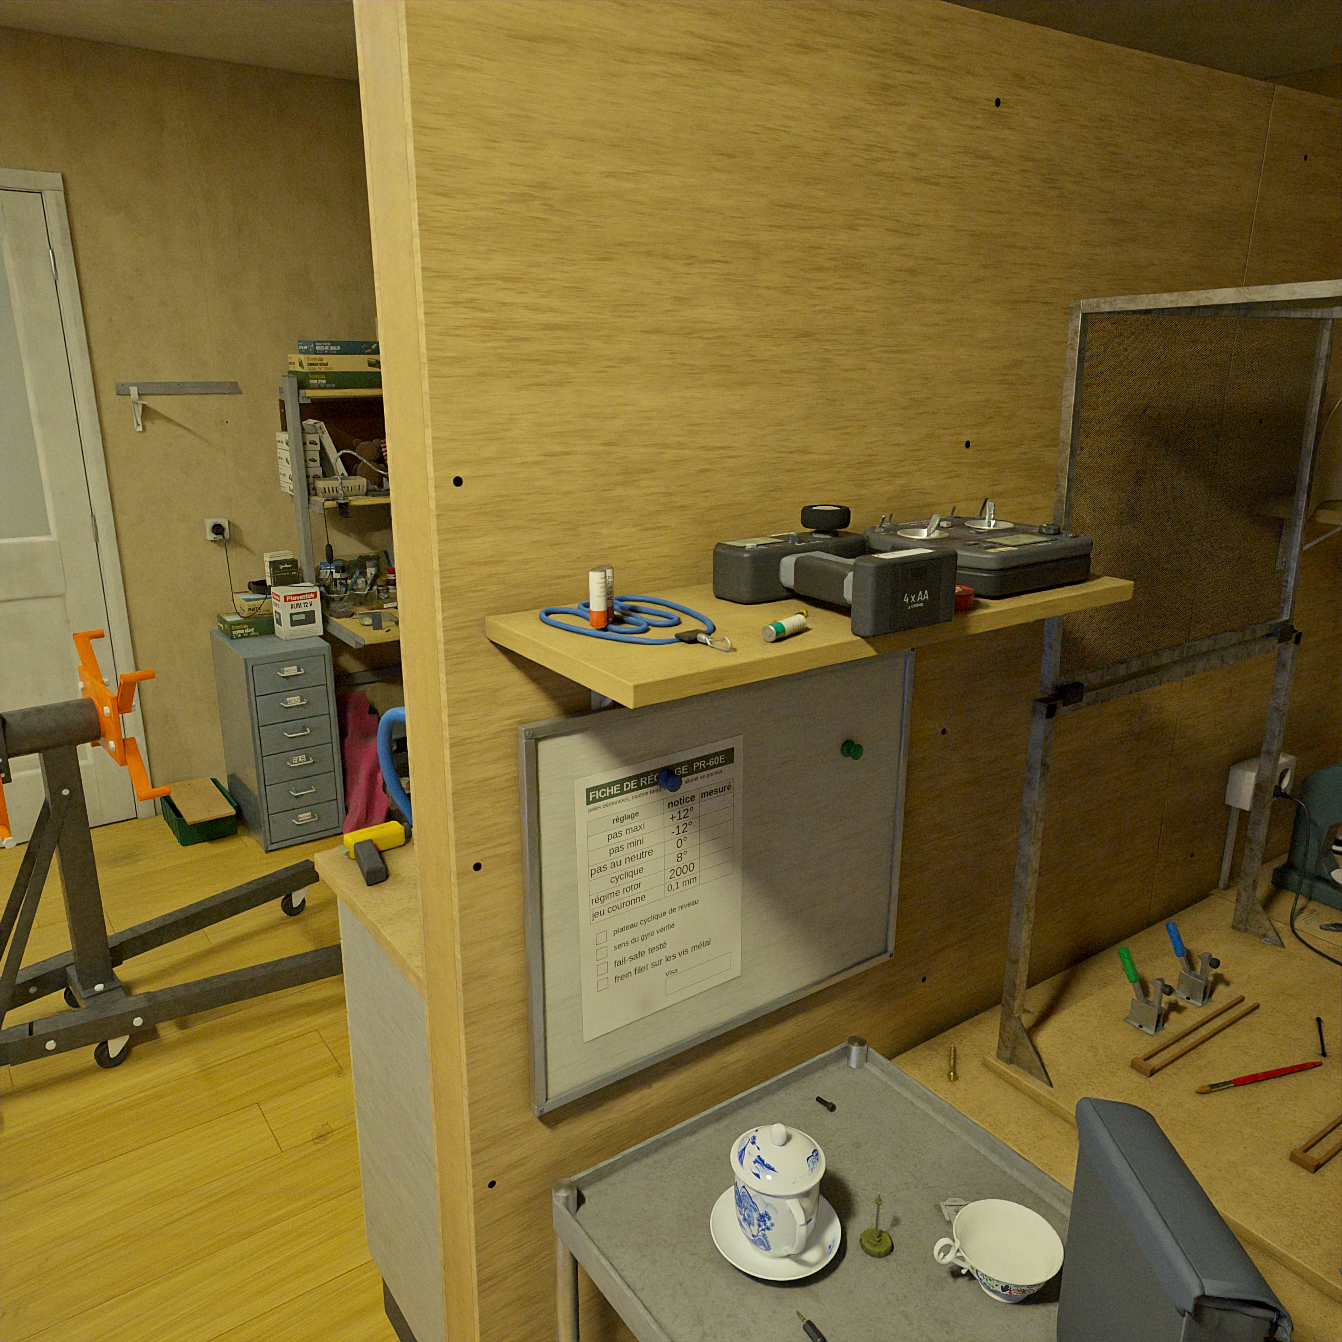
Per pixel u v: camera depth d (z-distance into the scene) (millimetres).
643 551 1051
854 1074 1346
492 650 980
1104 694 1357
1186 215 1426
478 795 1008
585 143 918
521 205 898
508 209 893
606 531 1021
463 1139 1112
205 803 3776
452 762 984
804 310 1096
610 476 1009
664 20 934
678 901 1174
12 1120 2445
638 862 1128
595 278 953
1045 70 1213
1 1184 2265
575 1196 1126
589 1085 1157
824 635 913
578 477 990
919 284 1180
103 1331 1937
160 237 3551
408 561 983
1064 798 1591
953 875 1476
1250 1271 778
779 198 1046
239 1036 2730
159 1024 2777
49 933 3195
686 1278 1056
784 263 1068
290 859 3644
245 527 3913
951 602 949
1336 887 1878
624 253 964
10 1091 2537
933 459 1258
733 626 940
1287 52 3345
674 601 1027
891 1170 1193
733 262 1033
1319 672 1980
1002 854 1532
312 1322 1951
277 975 2744
